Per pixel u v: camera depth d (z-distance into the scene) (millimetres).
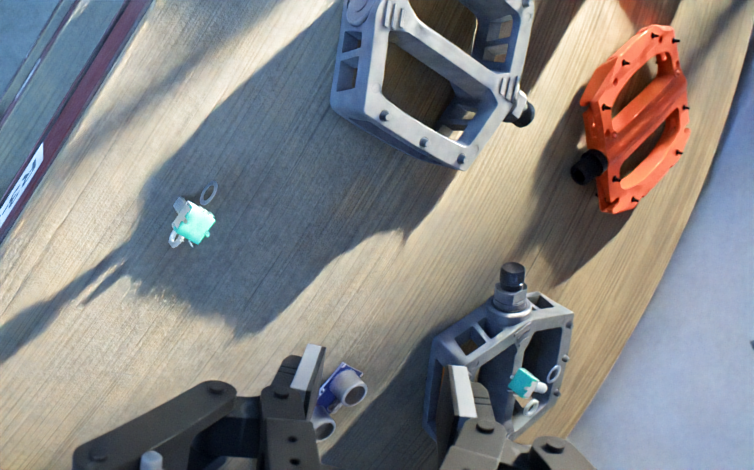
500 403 229
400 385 250
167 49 233
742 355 206
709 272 261
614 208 247
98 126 230
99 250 231
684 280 277
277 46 239
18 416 228
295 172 240
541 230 260
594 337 270
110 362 232
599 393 289
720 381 210
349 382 233
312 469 93
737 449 172
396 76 246
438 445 123
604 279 269
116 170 231
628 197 248
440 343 242
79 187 230
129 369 233
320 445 246
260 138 238
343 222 244
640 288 275
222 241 237
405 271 248
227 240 237
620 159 246
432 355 246
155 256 234
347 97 223
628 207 248
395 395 250
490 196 254
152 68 233
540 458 87
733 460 170
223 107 236
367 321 246
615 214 268
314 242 242
